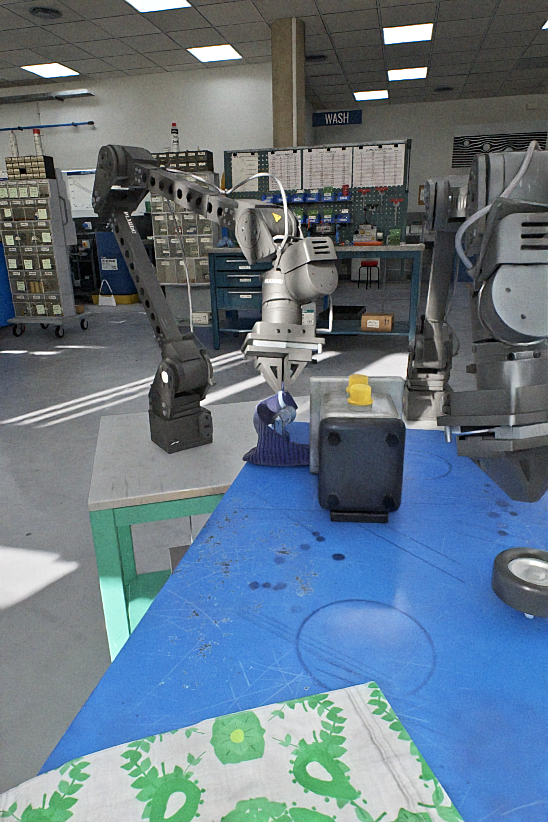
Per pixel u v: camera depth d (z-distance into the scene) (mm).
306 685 357
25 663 1368
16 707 1241
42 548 1867
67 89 7941
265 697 349
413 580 460
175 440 1013
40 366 4426
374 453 523
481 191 379
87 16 5527
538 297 326
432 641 392
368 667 370
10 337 5702
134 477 918
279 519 561
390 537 524
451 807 277
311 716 331
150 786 291
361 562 486
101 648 1412
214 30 6001
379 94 9086
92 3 5214
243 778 295
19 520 2053
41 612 1551
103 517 849
